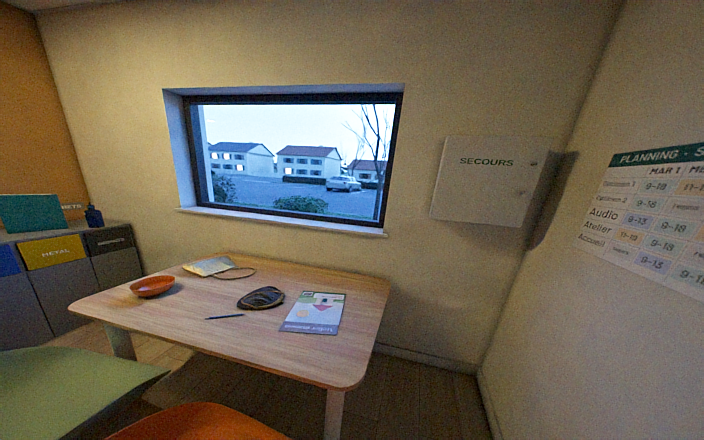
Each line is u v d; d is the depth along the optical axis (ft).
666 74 1.801
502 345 3.558
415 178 3.495
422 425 3.351
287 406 3.489
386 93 3.560
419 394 3.832
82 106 4.687
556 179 2.997
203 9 3.511
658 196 1.669
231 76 3.723
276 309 2.963
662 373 1.445
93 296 2.972
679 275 1.448
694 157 1.493
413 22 2.920
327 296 3.340
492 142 2.686
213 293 3.235
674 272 1.478
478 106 3.020
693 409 1.271
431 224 3.649
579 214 2.452
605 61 2.517
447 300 3.983
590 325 2.042
